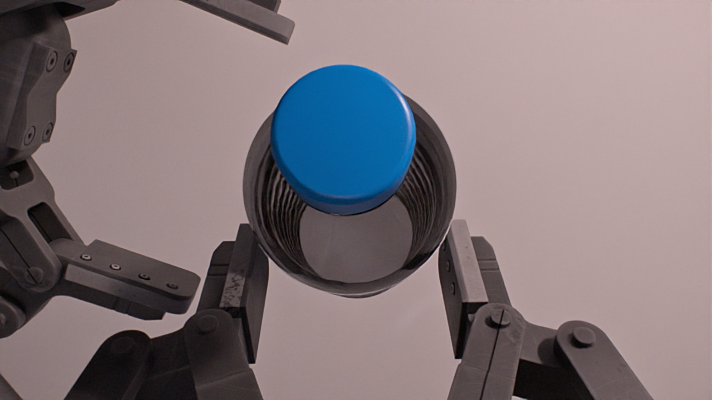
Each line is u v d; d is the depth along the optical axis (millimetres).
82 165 383
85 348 397
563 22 354
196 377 126
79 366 399
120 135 379
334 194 101
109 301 183
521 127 362
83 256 179
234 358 131
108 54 374
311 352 387
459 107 363
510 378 121
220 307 145
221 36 368
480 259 165
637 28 351
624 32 352
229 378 121
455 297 156
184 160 378
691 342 370
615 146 360
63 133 382
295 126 103
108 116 378
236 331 137
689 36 350
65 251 182
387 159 102
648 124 357
